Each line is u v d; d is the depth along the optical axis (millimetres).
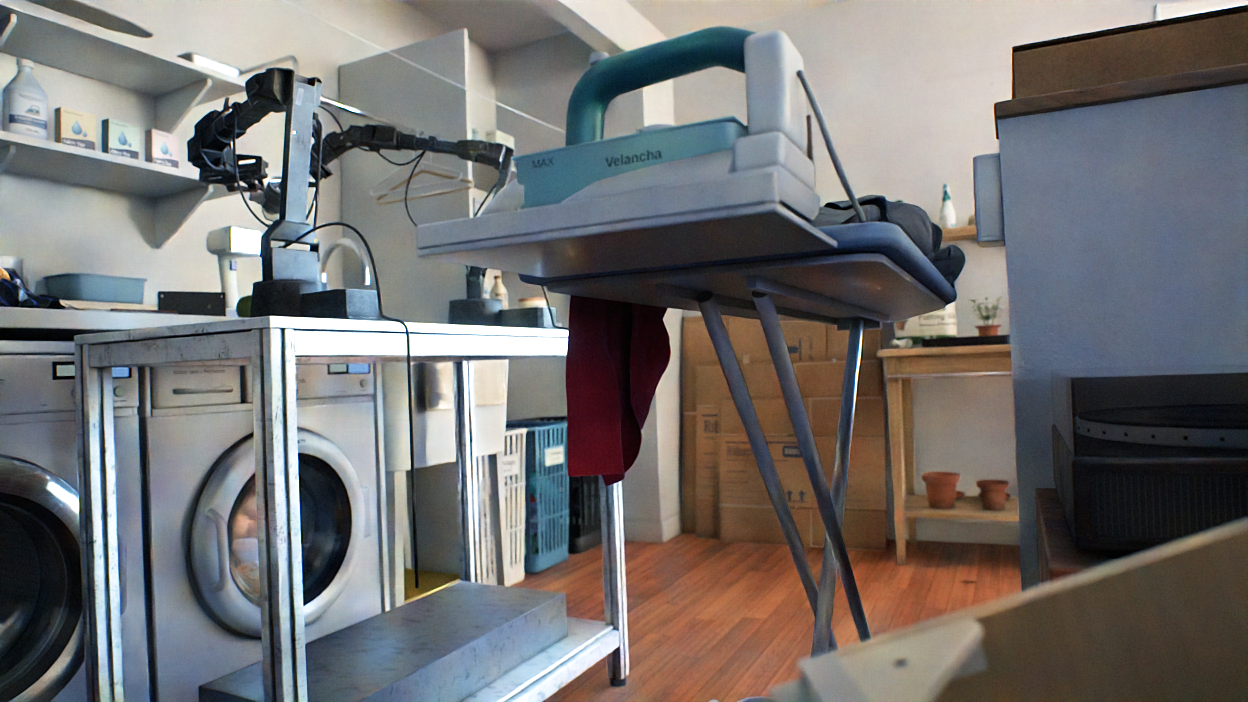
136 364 1183
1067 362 981
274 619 1034
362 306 1260
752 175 462
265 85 1327
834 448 3254
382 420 2022
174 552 1499
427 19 3411
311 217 2791
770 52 518
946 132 3234
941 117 3243
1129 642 306
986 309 3098
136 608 1425
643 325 1029
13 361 1259
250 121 1452
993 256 3152
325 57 2878
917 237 880
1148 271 941
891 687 272
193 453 1546
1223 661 305
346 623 1878
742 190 464
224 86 2216
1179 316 926
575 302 883
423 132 2631
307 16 2808
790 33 3534
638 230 500
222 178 1648
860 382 3261
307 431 1767
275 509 1033
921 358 2850
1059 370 985
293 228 1348
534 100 3741
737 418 3466
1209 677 305
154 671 1455
